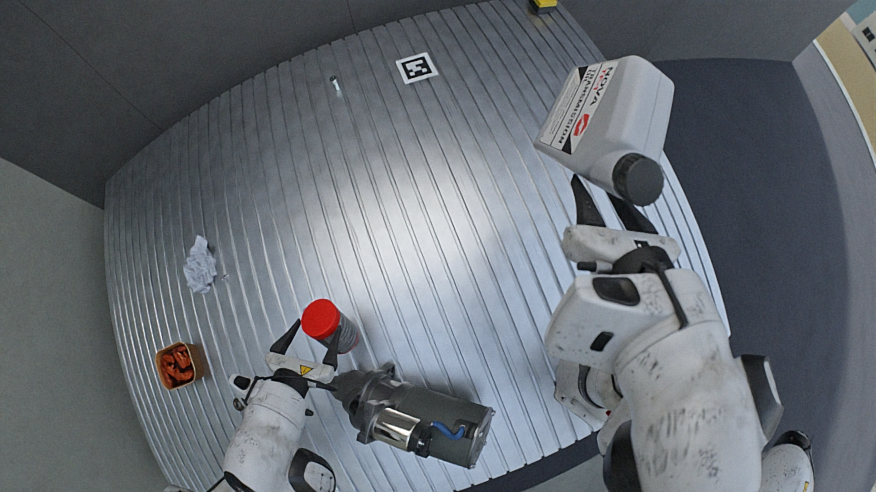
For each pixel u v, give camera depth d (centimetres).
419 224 81.7
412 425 50.8
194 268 76.7
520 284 79.6
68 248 76.4
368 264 79.6
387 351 75.9
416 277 79.3
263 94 88.6
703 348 15.8
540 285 79.8
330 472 40.9
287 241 80.1
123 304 74.2
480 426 54.6
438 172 84.4
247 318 76.0
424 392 62.4
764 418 12.5
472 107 88.4
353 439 71.3
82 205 91.4
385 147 85.4
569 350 21.9
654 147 25.6
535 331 78.7
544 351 77.8
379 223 81.5
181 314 75.2
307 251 79.8
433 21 94.9
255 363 73.9
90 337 80.1
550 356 76.5
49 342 49.3
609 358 21.4
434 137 87.6
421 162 84.8
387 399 61.2
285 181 83.1
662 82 25.5
